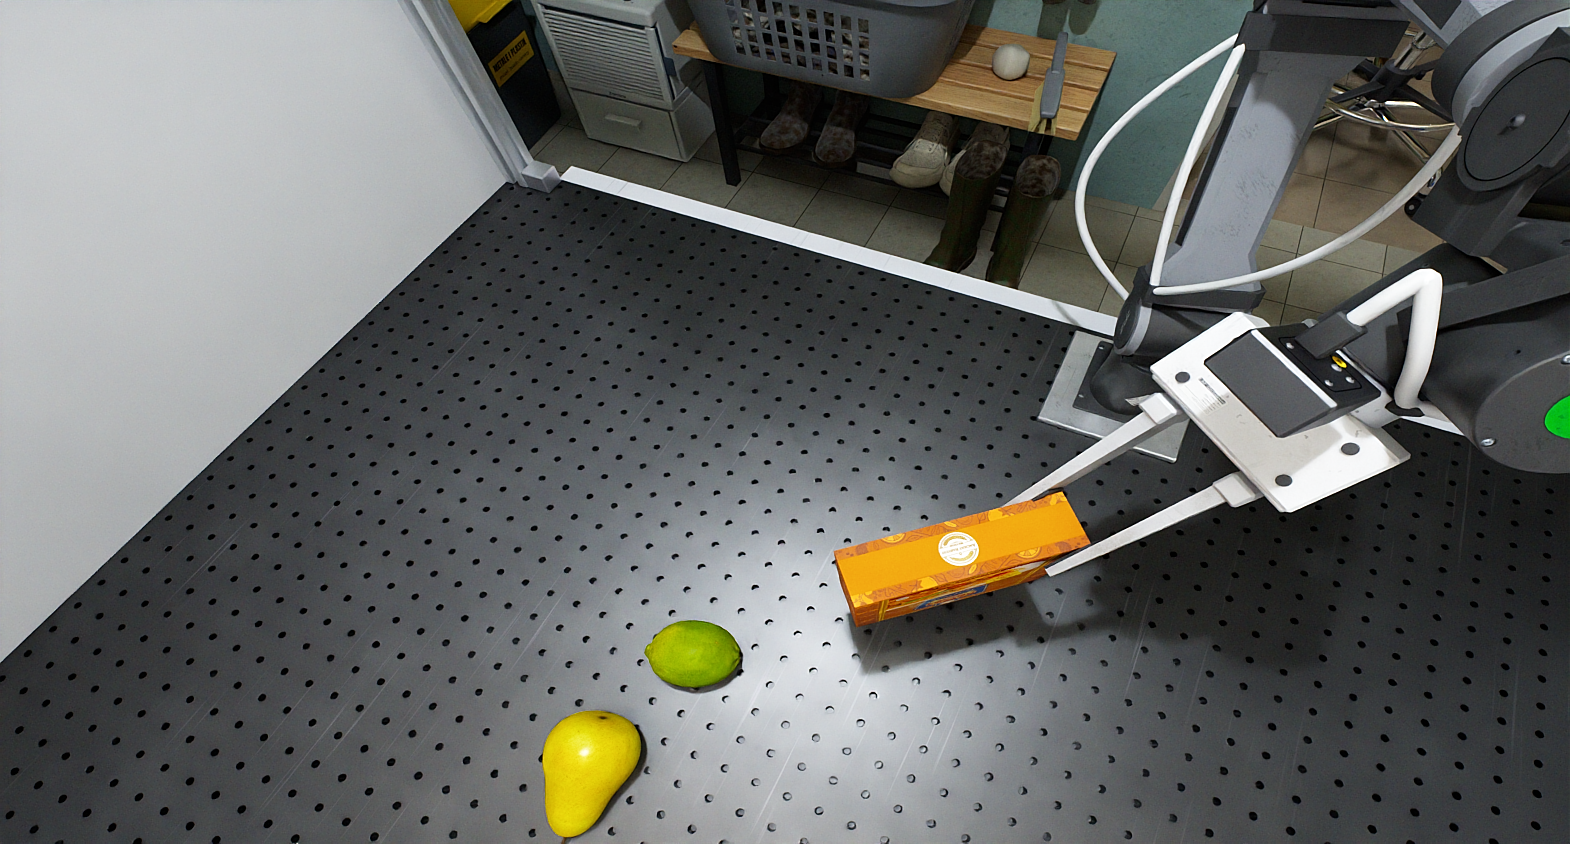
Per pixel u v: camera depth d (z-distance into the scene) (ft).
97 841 1.733
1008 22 5.228
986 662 1.897
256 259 2.094
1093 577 2.005
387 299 2.558
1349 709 1.822
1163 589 1.984
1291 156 1.603
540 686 1.890
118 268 1.795
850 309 2.493
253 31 1.834
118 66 1.625
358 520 2.136
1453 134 1.189
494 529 2.113
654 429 2.270
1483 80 0.835
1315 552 2.027
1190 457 2.183
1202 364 1.075
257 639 1.967
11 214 1.572
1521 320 0.741
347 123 2.161
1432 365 0.814
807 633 1.944
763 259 2.615
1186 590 1.981
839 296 2.522
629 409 2.309
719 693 1.872
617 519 2.121
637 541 2.085
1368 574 1.993
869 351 2.403
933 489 2.148
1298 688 1.849
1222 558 2.024
